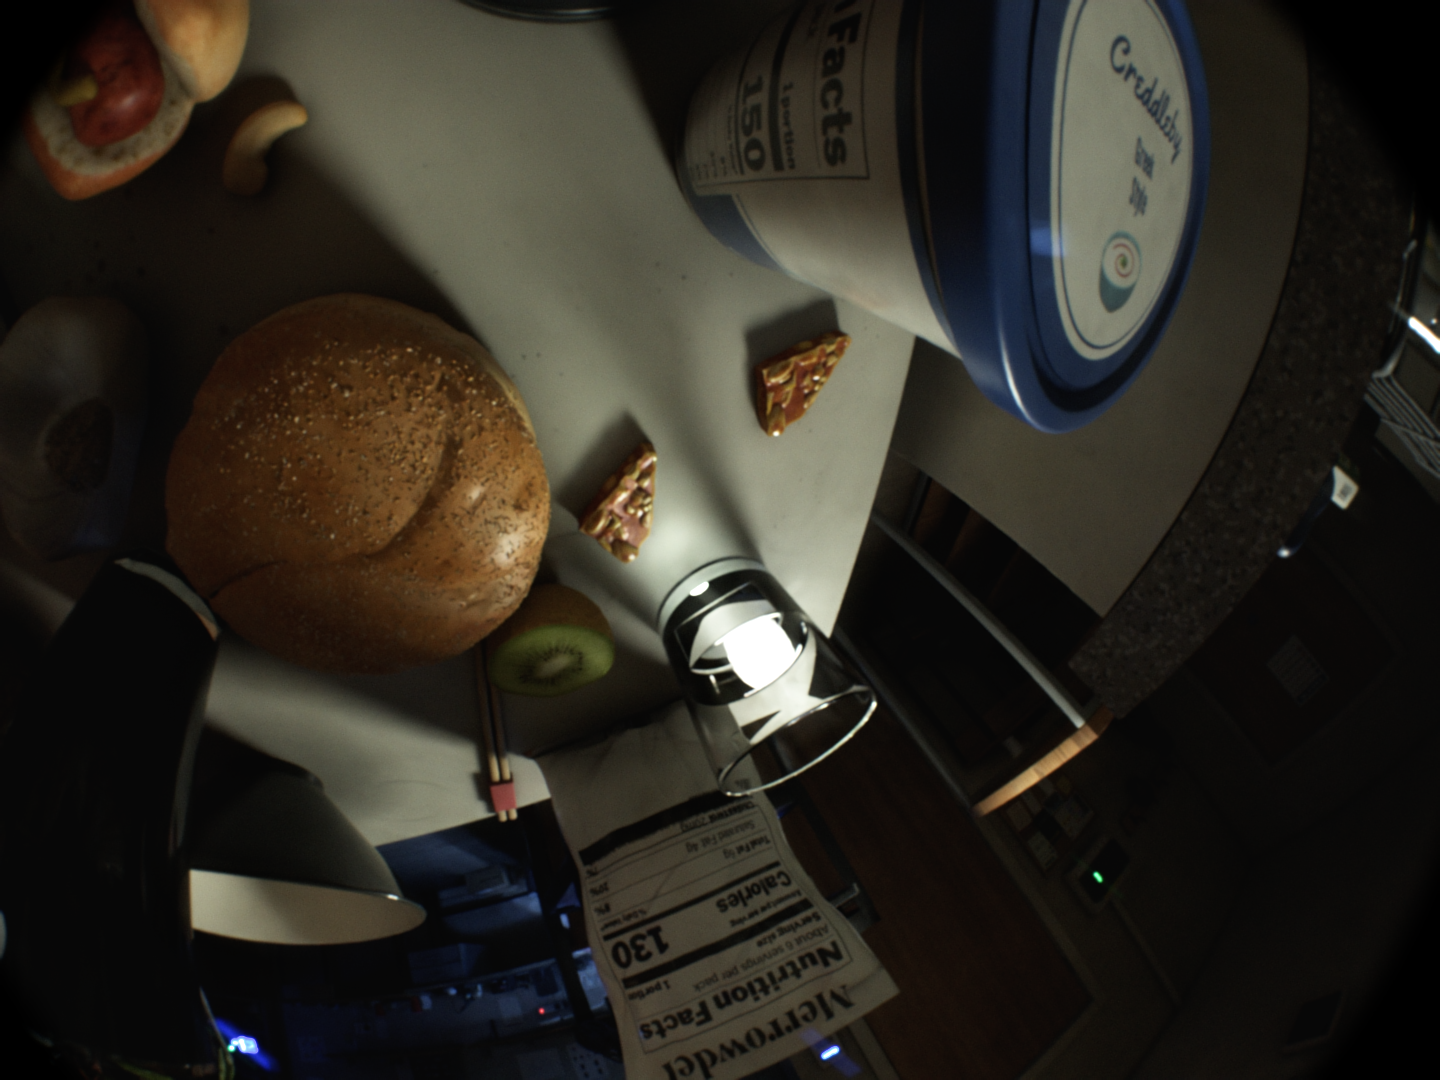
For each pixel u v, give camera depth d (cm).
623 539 17.2
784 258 8.6
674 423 15.6
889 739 176.8
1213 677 125.9
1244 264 5.3
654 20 6.6
